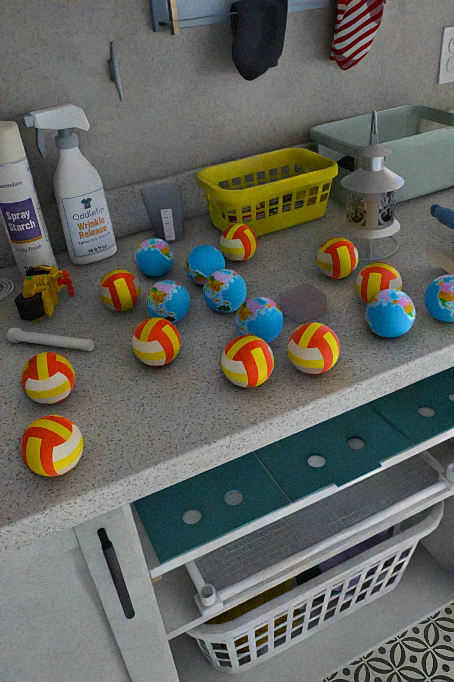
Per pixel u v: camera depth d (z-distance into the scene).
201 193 1.126
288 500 0.825
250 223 1.017
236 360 0.660
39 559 0.628
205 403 0.679
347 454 0.888
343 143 1.043
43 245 0.958
